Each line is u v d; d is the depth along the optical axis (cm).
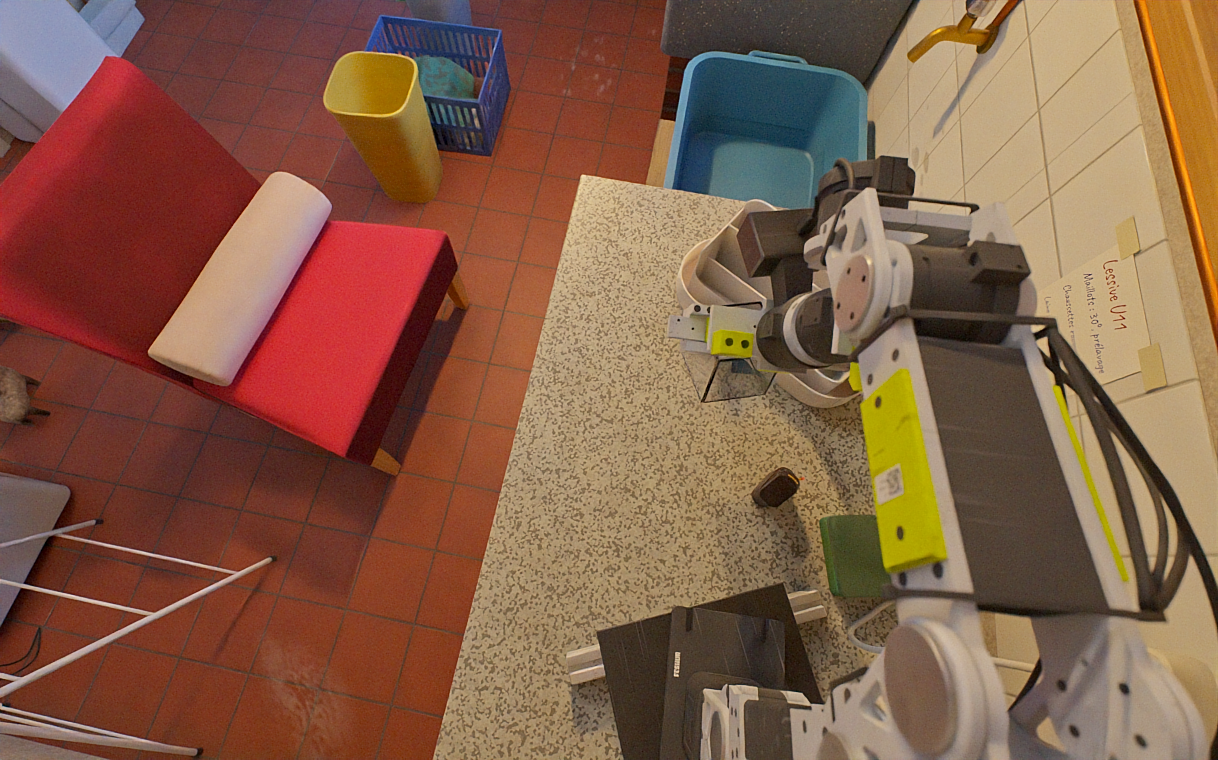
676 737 54.3
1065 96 66.9
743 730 38.0
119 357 112.2
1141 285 52.0
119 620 142.4
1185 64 26.8
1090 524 19.9
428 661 140.1
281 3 226.5
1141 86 56.6
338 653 140.5
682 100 120.2
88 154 101.1
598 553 64.9
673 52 137.5
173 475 156.1
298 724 134.7
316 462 158.1
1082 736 19.1
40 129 188.3
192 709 135.5
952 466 21.1
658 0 230.6
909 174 34.1
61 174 98.0
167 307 118.3
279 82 210.7
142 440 159.6
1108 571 19.0
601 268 79.0
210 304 115.5
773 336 40.6
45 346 169.8
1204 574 22.7
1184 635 42.7
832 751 23.8
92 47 180.0
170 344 111.6
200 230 121.9
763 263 42.2
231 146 199.2
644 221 82.1
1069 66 67.2
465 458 159.2
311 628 142.4
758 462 69.1
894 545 21.8
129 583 145.7
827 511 67.1
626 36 222.6
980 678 16.9
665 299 77.4
